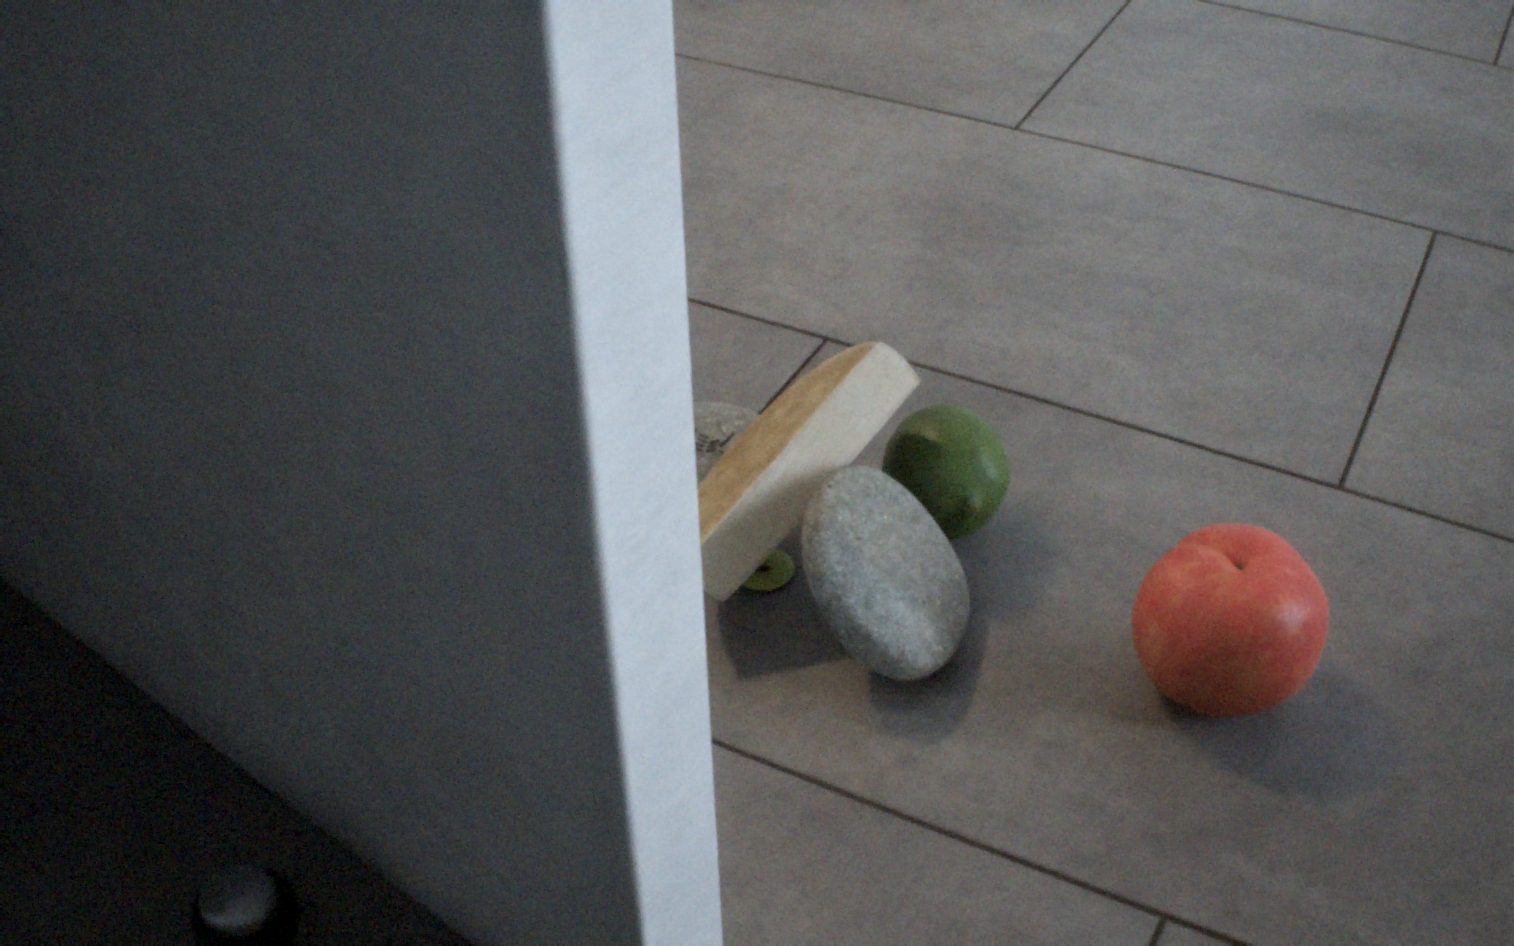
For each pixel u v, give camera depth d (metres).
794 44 1.265
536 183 0.347
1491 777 0.678
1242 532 0.694
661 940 0.524
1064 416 0.884
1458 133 1.143
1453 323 0.951
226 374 0.494
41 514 0.687
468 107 0.349
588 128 0.343
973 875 0.648
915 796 0.681
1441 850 0.649
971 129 1.148
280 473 0.505
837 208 1.062
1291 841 0.656
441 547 0.460
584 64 0.333
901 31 1.281
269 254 0.438
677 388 0.408
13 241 0.552
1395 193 1.073
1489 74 1.223
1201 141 1.132
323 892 0.646
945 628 0.726
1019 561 0.794
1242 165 1.104
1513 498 0.823
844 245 1.026
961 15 1.305
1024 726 0.710
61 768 0.698
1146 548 0.799
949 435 0.772
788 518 0.740
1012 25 1.289
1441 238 1.028
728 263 1.012
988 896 0.640
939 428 0.775
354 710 0.566
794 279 0.996
